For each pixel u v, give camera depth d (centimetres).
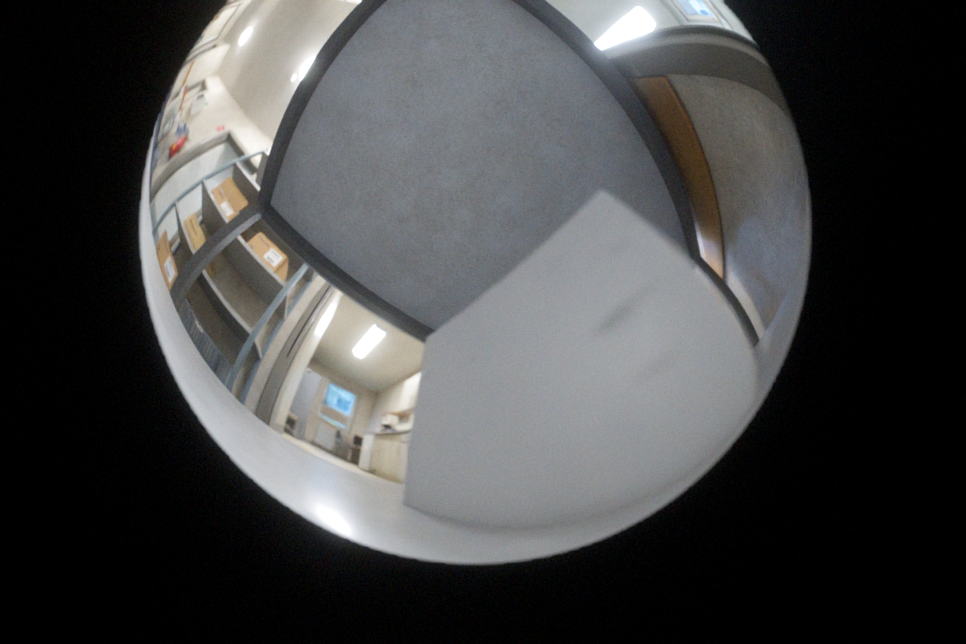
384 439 199.3
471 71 46.2
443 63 45.1
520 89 48.0
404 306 78.8
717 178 36.6
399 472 124.9
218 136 110.7
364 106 49.2
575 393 10.5
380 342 354.5
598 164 55.6
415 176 58.0
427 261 69.6
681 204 54.8
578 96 47.8
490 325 22.3
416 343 349.0
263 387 58.9
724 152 26.7
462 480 9.1
